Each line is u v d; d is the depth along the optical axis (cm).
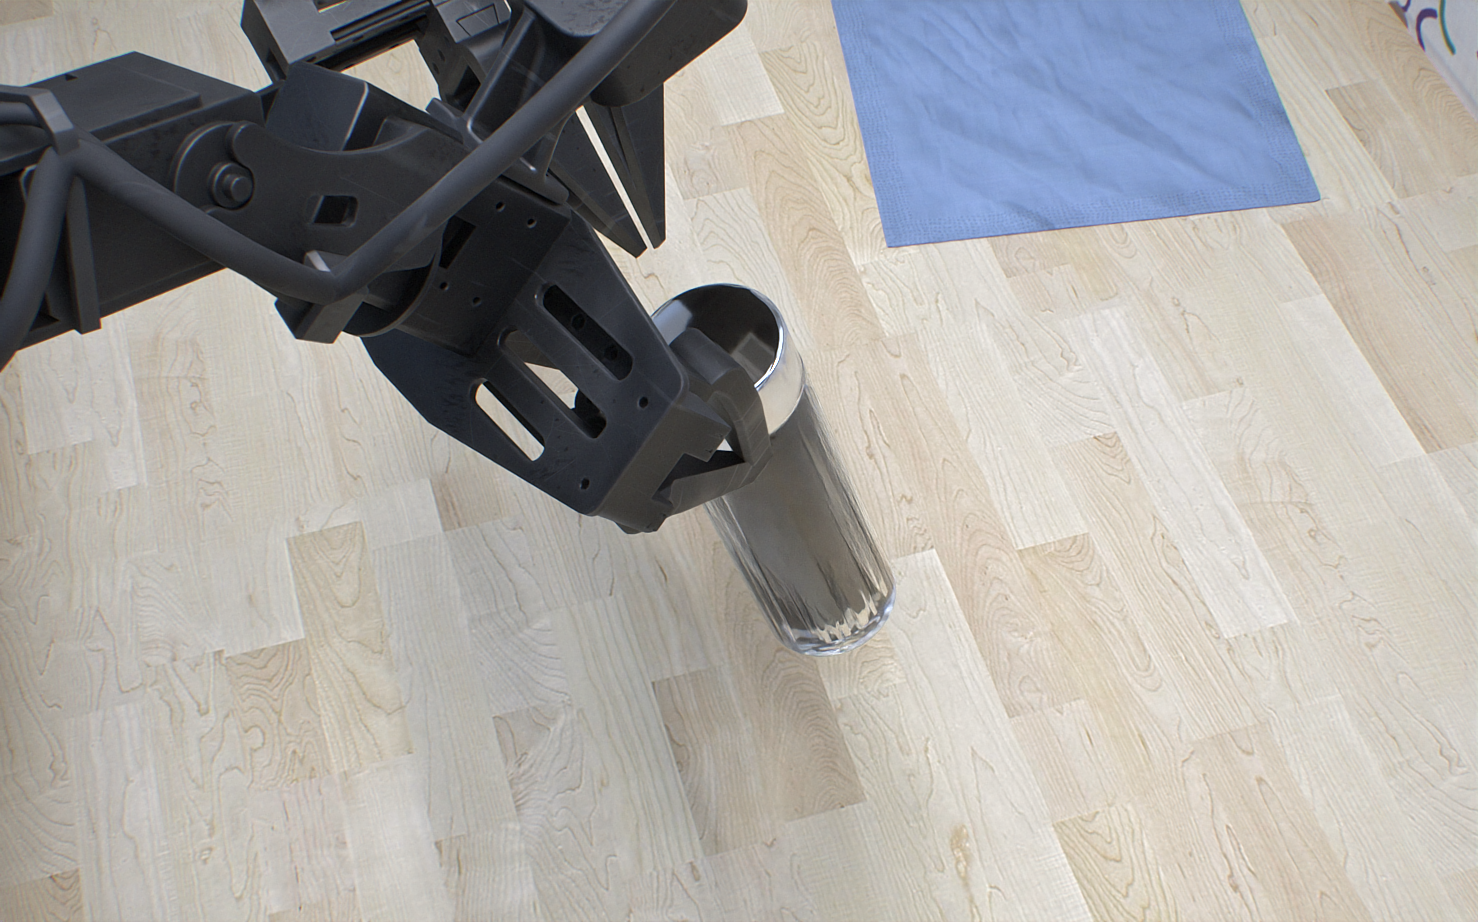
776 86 111.8
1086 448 96.2
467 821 84.6
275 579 92.2
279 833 84.4
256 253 46.3
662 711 87.7
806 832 84.1
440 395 57.6
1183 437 96.5
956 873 82.9
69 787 85.8
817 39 114.1
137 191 44.7
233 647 90.0
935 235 104.6
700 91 111.6
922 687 88.3
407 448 96.7
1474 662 88.7
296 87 52.9
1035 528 93.4
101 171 44.4
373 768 86.2
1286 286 102.3
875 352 100.0
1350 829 83.9
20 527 94.1
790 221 105.5
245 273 46.4
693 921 81.7
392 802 85.2
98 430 97.6
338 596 91.5
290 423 97.7
